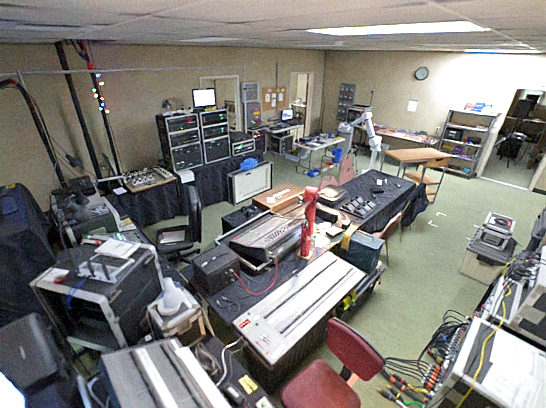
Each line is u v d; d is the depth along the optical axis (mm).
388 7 1066
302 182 5867
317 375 1869
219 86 8874
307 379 1845
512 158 7279
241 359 2435
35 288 1504
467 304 2979
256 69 6497
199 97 4273
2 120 3729
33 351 1183
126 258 1682
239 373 1636
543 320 1540
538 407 1281
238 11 1189
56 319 1716
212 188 4724
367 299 3056
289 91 7550
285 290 2236
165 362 1391
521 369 1446
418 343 2570
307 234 2450
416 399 2108
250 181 5122
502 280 2056
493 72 5389
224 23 1670
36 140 4084
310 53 7573
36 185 4291
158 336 1807
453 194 5420
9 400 889
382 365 1560
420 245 3937
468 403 1446
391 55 6713
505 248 3126
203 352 1595
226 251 2268
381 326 2743
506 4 910
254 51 6267
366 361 1629
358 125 7521
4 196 2043
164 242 3199
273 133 6997
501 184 5878
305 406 1695
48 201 4490
